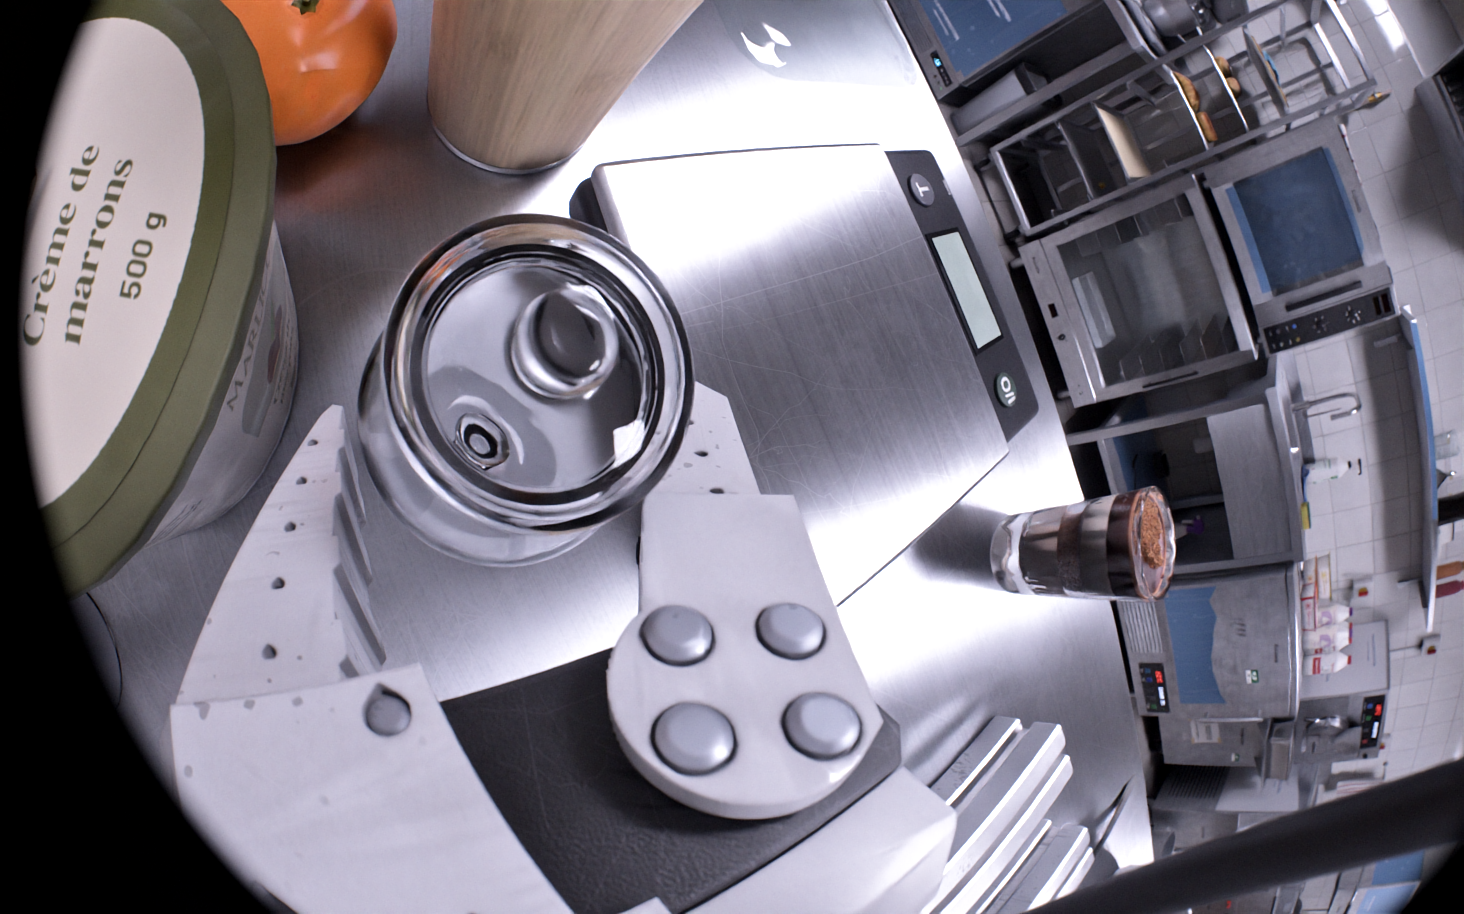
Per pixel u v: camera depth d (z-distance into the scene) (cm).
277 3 7.8
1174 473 239.6
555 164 17.4
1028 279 232.3
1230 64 176.4
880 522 18.2
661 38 13.0
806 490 16.7
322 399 11.0
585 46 11.3
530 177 16.9
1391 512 158.9
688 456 8.1
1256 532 156.8
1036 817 18.1
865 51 32.8
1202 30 170.4
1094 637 31.9
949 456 21.4
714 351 16.0
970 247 28.7
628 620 15.0
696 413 9.5
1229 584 160.7
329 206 12.0
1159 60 161.0
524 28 10.2
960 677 23.1
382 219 13.2
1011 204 243.2
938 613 23.4
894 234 23.1
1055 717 27.0
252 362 6.3
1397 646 150.2
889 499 18.8
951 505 20.8
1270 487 152.0
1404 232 144.5
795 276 18.9
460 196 15.1
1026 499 30.3
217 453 5.5
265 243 5.5
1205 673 168.6
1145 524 22.3
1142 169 205.3
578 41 11.1
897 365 20.9
